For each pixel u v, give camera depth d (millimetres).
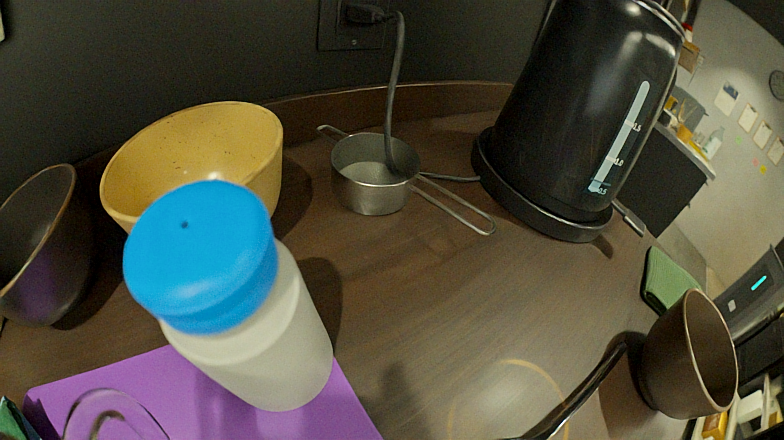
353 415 116
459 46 297
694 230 1700
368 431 111
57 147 120
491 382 135
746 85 752
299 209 206
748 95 770
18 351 64
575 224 207
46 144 110
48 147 113
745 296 426
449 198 239
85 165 142
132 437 76
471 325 160
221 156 193
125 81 137
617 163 170
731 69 846
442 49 289
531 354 148
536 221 221
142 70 142
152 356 111
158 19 124
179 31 141
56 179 109
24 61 57
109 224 164
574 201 203
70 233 91
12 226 79
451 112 359
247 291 51
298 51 212
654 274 195
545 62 174
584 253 216
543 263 202
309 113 251
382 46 245
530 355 148
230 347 58
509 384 135
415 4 229
